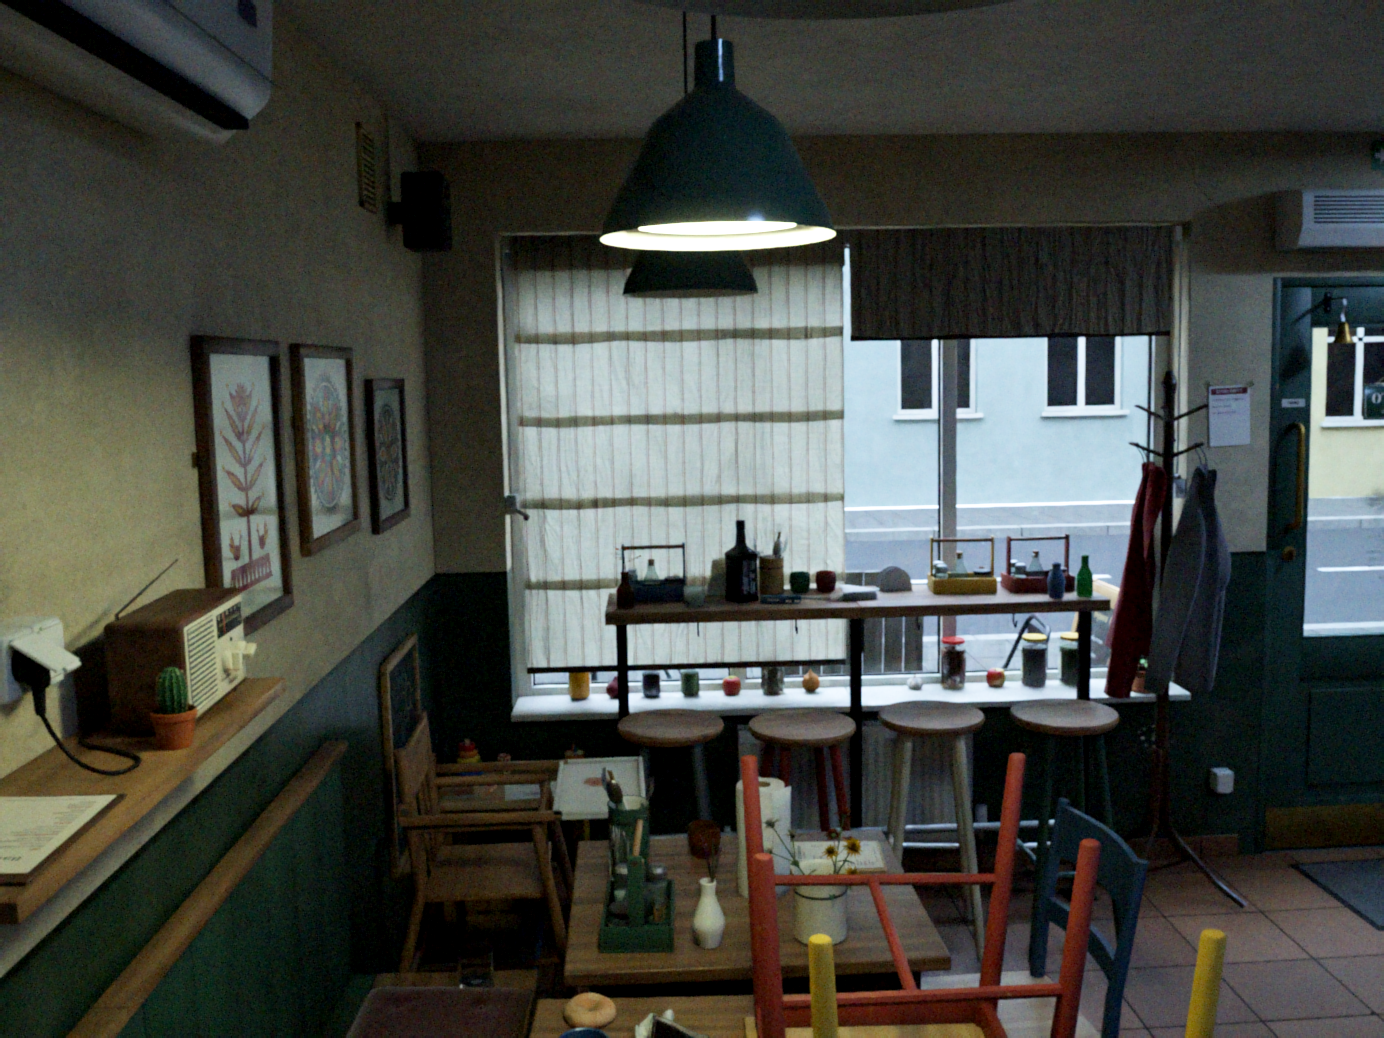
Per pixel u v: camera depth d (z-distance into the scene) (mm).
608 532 4234
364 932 3051
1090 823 2522
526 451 4192
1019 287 4170
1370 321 4200
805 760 4192
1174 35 2877
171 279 1921
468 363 4115
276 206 2479
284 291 2524
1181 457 4266
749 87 3358
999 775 4323
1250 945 3693
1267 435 4220
